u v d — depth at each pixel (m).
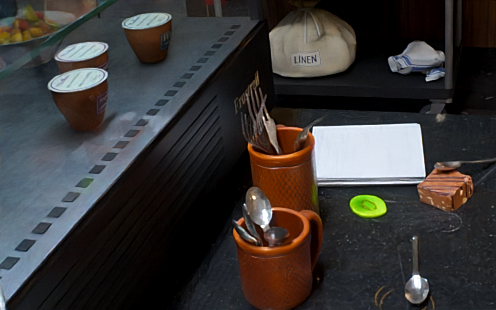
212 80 1.024
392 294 0.847
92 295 0.744
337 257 0.922
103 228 0.760
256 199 0.866
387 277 0.876
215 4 2.638
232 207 1.053
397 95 2.582
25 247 0.690
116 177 0.794
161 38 1.069
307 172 0.931
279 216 0.872
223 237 0.989
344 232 0.968
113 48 1.175
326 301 0.850
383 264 0.899
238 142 1.134
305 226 0.831
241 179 1.121
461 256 0.894
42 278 0.660
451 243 0.920
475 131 1.173
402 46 2.973
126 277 0.814
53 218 0.733
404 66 2.693
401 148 1.117
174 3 3.420
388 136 1.156
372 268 0.894
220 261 0.942
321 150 1.139
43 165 0.838
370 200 1.021
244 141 1.160
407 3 3.027
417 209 0.996
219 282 0.904
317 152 1.135
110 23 1.298
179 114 0.931
